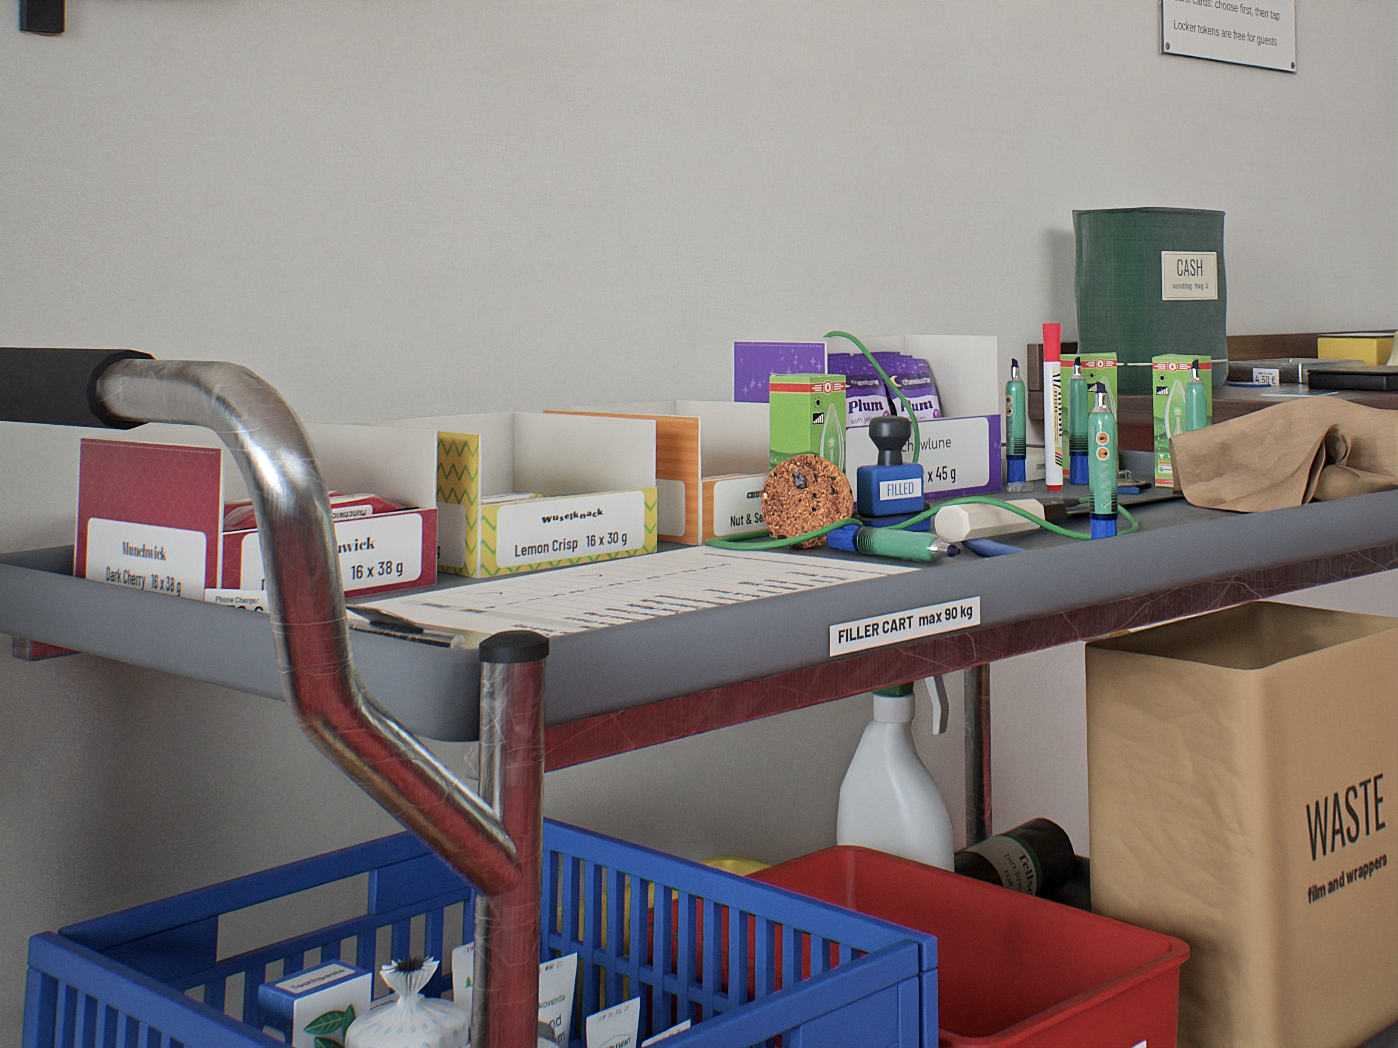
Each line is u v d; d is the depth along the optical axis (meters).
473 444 1.088
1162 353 1.861
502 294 1.447
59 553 1.098
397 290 1.380
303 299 1.325
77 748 1.204
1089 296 1.888
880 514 1.236
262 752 1.291
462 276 1.421
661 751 1.544
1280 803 1.243
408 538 1.046
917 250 1.805
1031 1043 1.038
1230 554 1.133
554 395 1.479
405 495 1.080
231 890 1.115
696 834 1.568
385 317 1.372
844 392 1.246
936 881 1.288
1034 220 1.943
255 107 1.306
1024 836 1.582
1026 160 1.938
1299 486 1.308
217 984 1.110
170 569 0.998
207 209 1.278
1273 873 1.227
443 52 1.419
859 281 1.743
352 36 1.364
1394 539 1.285
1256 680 1.228
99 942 1.061
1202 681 1.248
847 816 1.438
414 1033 0.898
